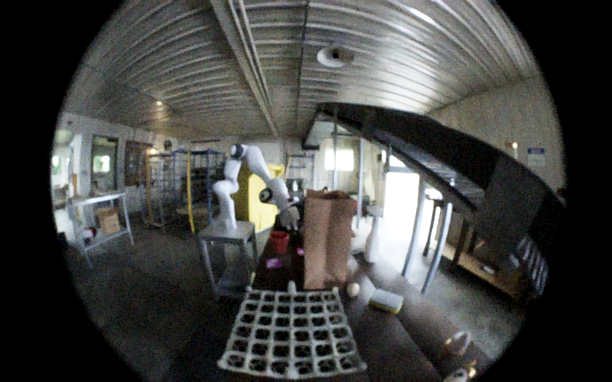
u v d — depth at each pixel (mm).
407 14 541
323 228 507
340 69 1538
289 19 799
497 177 146
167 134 3877
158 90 1395
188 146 5037
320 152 5550
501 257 108
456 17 298
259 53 1229
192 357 371
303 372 177
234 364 167
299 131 4729
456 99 1475
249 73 1543
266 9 663
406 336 239
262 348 235
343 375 161
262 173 1001
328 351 242
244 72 1505
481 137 1201
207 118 3079
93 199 631
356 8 633
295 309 406
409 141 440
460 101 1450
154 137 3399
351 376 155
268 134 5218
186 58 1018
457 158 257
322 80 1801
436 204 1728
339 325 308
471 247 1259
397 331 268
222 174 2625
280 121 3737
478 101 1107
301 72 1648
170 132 3725
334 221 503
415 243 599
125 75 677
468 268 999
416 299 380
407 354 176
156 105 1811
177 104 2058
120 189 2094
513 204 104
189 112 2562
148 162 1930
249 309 375
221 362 141
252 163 950
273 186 888
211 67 1332
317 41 1084
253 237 1372
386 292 425
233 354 185
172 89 1505
